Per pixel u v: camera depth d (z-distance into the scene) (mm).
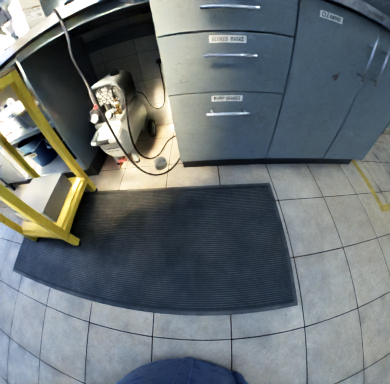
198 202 803
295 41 337
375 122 494
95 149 977
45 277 610
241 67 443
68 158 676
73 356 392
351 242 561
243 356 393
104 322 499
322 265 538
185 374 267
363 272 463
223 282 571
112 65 858
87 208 853
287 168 878
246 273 580
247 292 535
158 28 345
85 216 820
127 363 398
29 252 697
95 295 566
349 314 382
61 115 650
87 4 239
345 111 500
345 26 237
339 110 504
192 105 574
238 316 488
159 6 289
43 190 638
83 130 842
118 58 824
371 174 770
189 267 623
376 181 730
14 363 291
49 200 603
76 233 759
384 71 293
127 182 941
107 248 699
